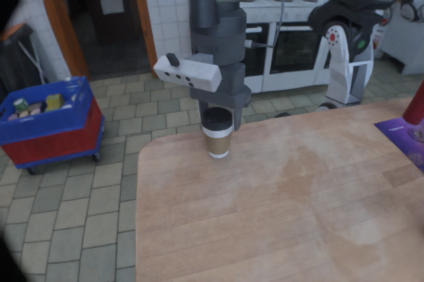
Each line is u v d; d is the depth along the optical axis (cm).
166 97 217.7
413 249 32.7
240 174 44.6
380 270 30.8
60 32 186.5
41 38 184.6
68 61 206.0
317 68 215.8
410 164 46.8
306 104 212.4
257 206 39.4
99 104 208.2
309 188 42.4
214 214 38.2
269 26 176.1
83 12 507.7
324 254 33.2
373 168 46.1
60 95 143.4
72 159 156.4
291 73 212.4
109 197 134.3
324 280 30.3
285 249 33.9
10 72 163.0
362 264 31.7
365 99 222.2
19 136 118.7
